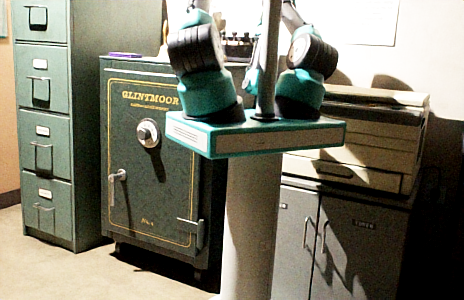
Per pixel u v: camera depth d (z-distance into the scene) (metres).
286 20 1.530
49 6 1.870
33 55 1.971
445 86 1.808
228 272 1.336
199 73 1.119
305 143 1.222
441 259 1.933
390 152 1.438
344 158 1.515
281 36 2.106
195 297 1.777
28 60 1.992
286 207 1.587
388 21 1.864
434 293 1.918
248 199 1.254
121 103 1.817
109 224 1.975
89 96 1.995
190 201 1.734
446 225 1.899
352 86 1.987
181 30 1.125
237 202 1.271
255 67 1.659
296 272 1.614
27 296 1.715
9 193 2.591
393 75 1.896
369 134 1.465
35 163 2.095
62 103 1.935
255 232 1.276
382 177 1.449
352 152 1.498
